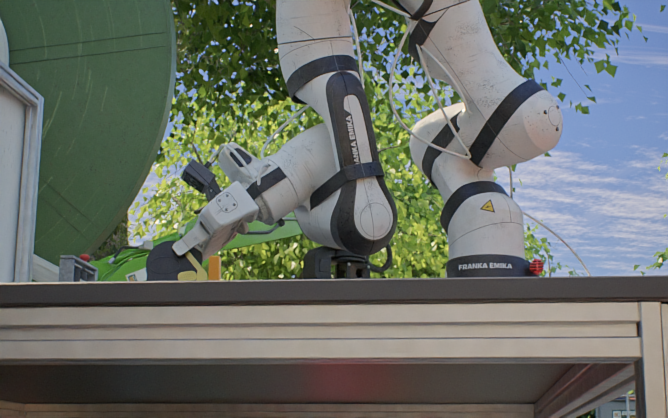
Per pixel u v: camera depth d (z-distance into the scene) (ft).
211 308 3.132
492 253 5.187
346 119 5.172
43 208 15.135
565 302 3.028
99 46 15.569
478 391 6.578
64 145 15.302
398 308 3.074
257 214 5.101
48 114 15.428
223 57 43.796
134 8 15.637
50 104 15.458
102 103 15.376
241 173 5.268
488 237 5.203
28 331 3.213
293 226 32.852
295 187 5.271
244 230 5.241
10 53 15.694
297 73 5.290
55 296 3.156
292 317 3.101
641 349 2.982
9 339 3.214
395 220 5.251
